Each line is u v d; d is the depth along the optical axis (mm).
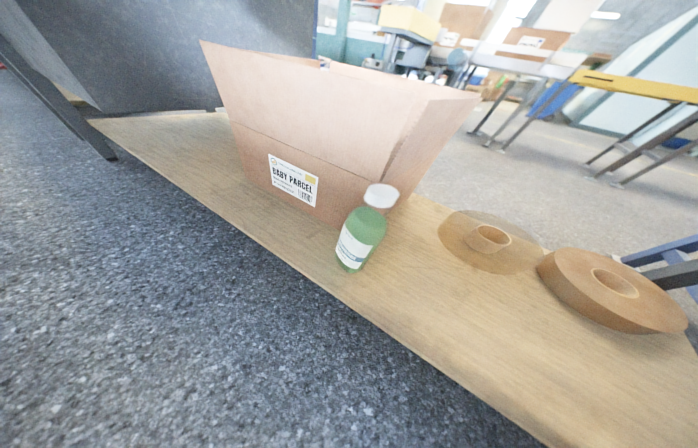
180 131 762
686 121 1276
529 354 321
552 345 339
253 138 433
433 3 8041
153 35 394
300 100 290
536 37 1467
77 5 320
